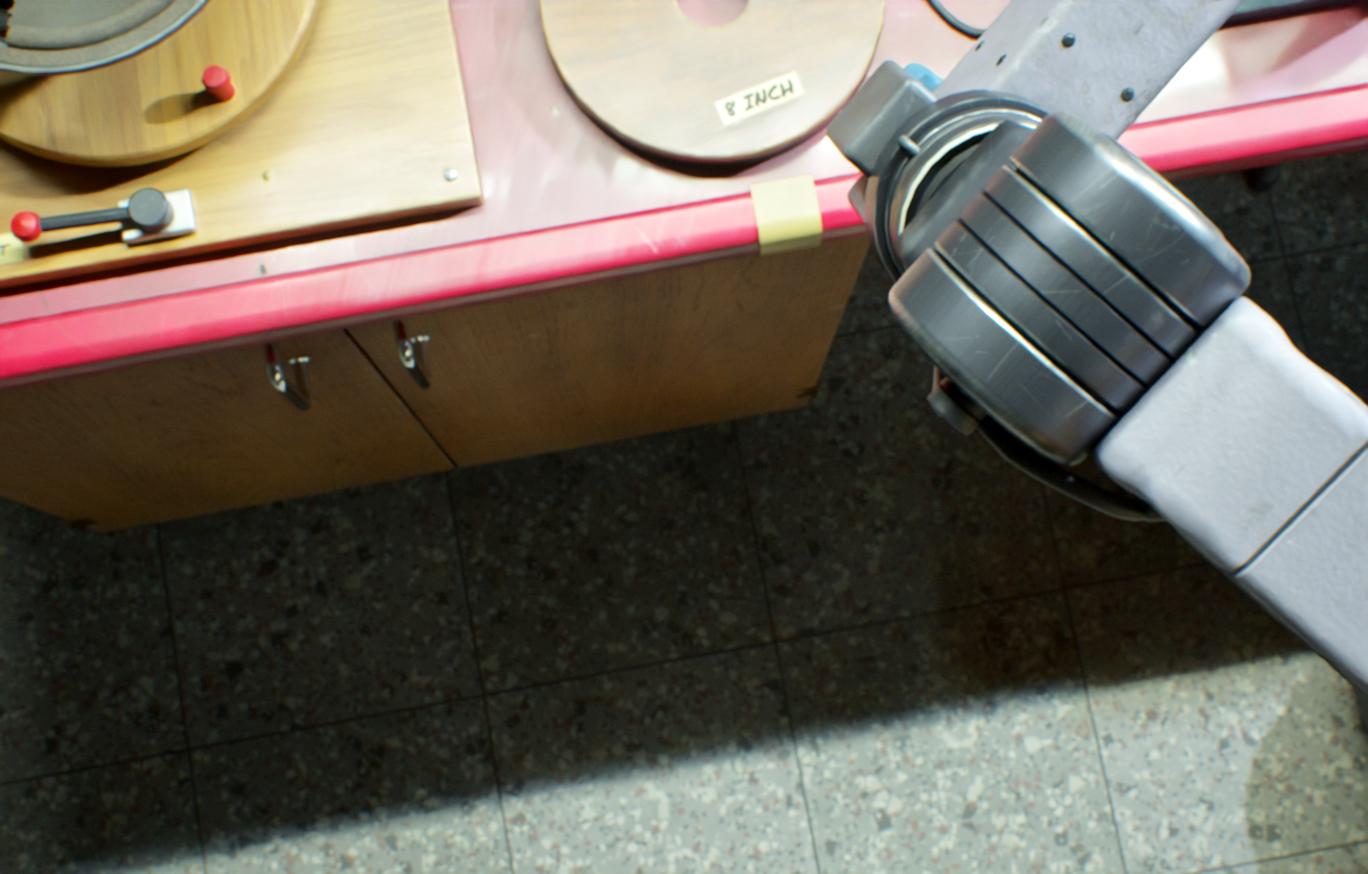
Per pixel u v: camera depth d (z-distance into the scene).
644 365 1.471
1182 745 1.823
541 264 1.034
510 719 1.827
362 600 1.845
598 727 1.826
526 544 1.853
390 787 1.817
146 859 1.807
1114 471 0.467
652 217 1.037
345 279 1.032
